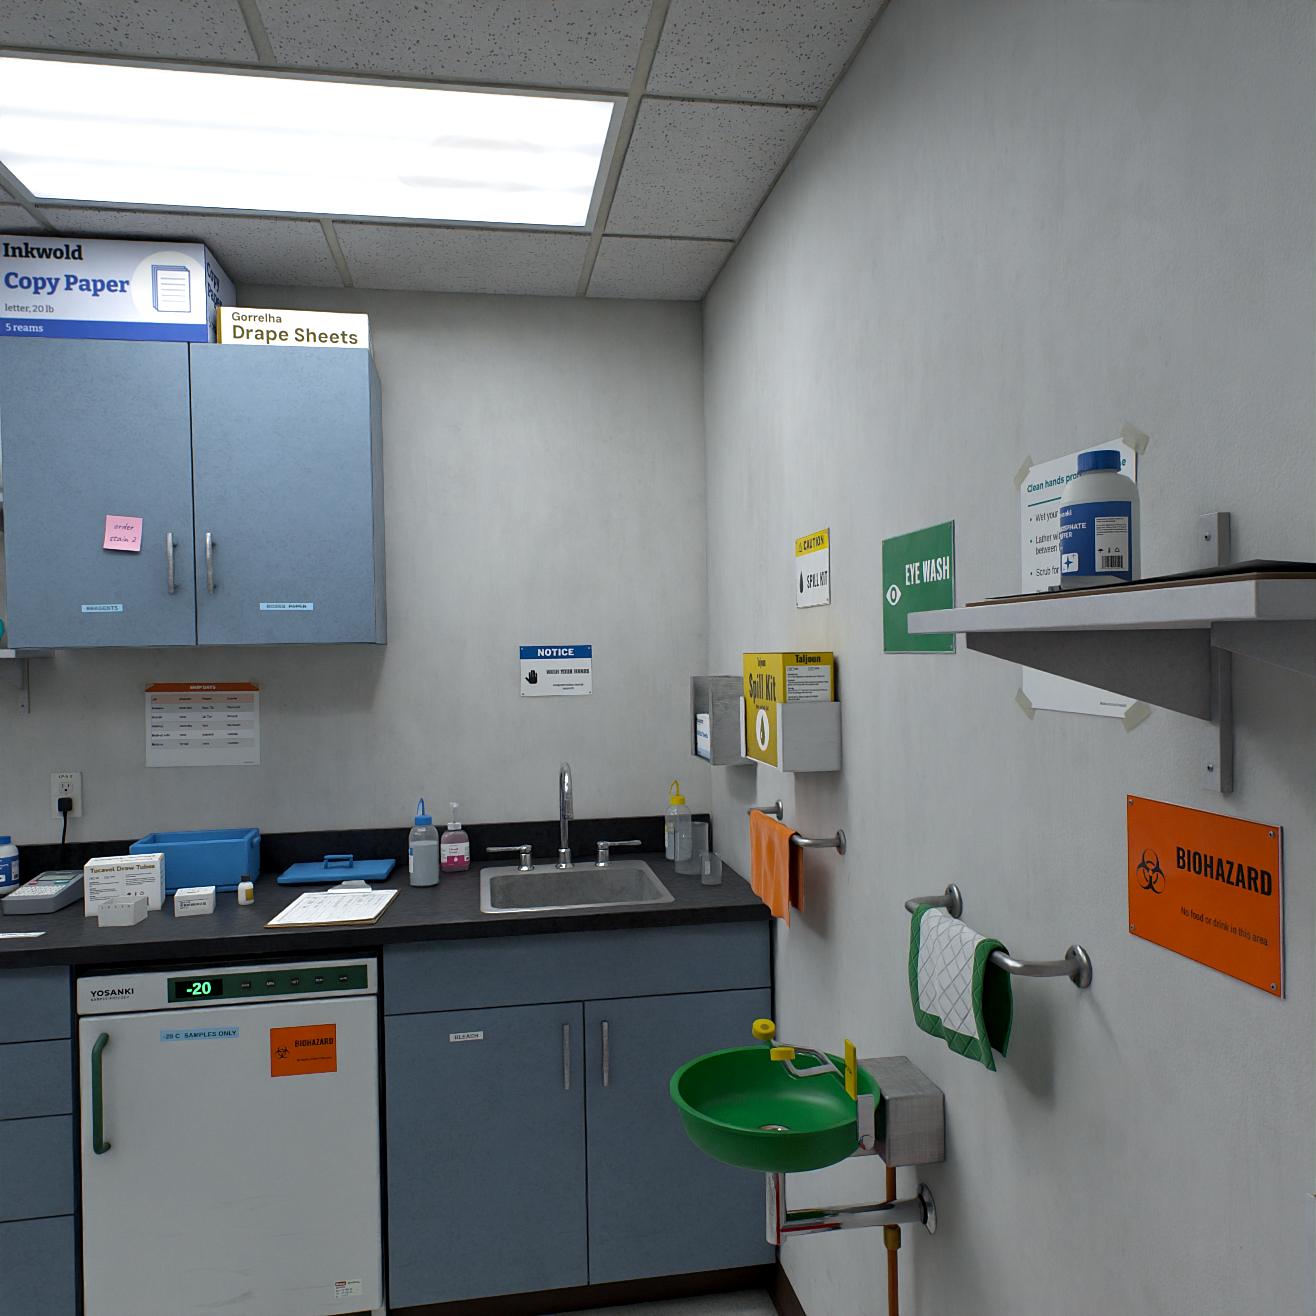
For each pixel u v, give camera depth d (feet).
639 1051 7.446
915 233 4.957
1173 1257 3.249
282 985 7.029
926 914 4.348
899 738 5.261
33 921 7.415
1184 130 3.092
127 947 6.806
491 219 7.670
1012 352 4.087
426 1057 7.204
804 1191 7.026
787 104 6.163
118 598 7.810
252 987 6.998
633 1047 7.439
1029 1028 4.066
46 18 5.207
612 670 9.476
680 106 6.117
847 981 6.097
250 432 7.948
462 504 9.242
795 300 6.812
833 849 6.289
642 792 9.533
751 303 7.888
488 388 9.268
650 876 8.438
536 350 9.333
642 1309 7.661
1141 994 3.370
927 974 4.292
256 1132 7.016
